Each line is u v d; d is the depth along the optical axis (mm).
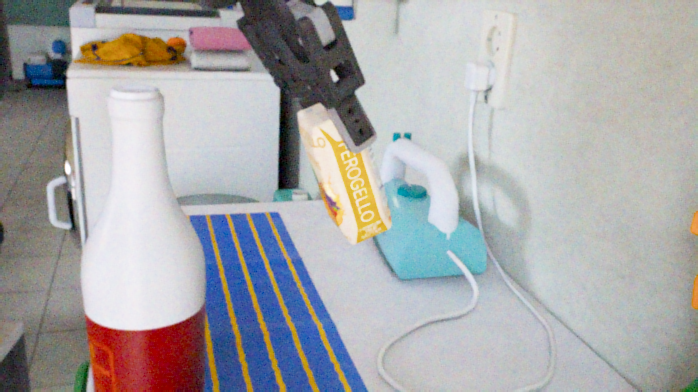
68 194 1972
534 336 723
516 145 840
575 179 726
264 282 802
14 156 3839
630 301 651
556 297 770
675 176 588
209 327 697
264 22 424
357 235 496
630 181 643
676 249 591
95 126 1847
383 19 1288
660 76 601
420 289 811
